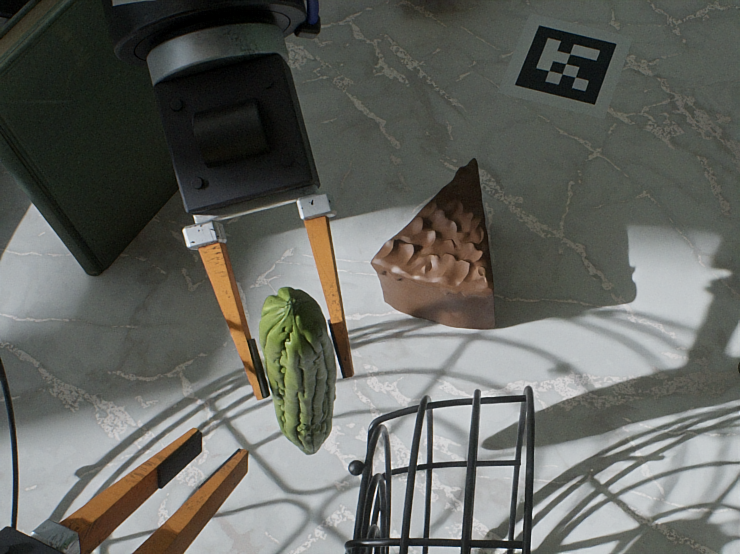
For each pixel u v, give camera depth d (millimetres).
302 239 768
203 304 746
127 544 677
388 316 744
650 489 695
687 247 767
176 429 709
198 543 678
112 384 722
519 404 718
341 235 769
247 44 499
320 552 677
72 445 704
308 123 809
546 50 838
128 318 742
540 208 779
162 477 466
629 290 753
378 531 561
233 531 682
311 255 763
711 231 773
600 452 705
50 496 690
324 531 682
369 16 851
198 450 490
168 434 708
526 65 832
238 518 685
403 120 810
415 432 494
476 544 457
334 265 541
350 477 697
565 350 734
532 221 775
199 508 446
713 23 851
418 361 730
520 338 737
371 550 529
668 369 729
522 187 786
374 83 824
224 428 710
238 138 504
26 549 395
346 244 766
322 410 571
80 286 752
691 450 706
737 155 800
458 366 729
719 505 691
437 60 833
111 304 746
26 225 772
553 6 857
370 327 740
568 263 761
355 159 796
